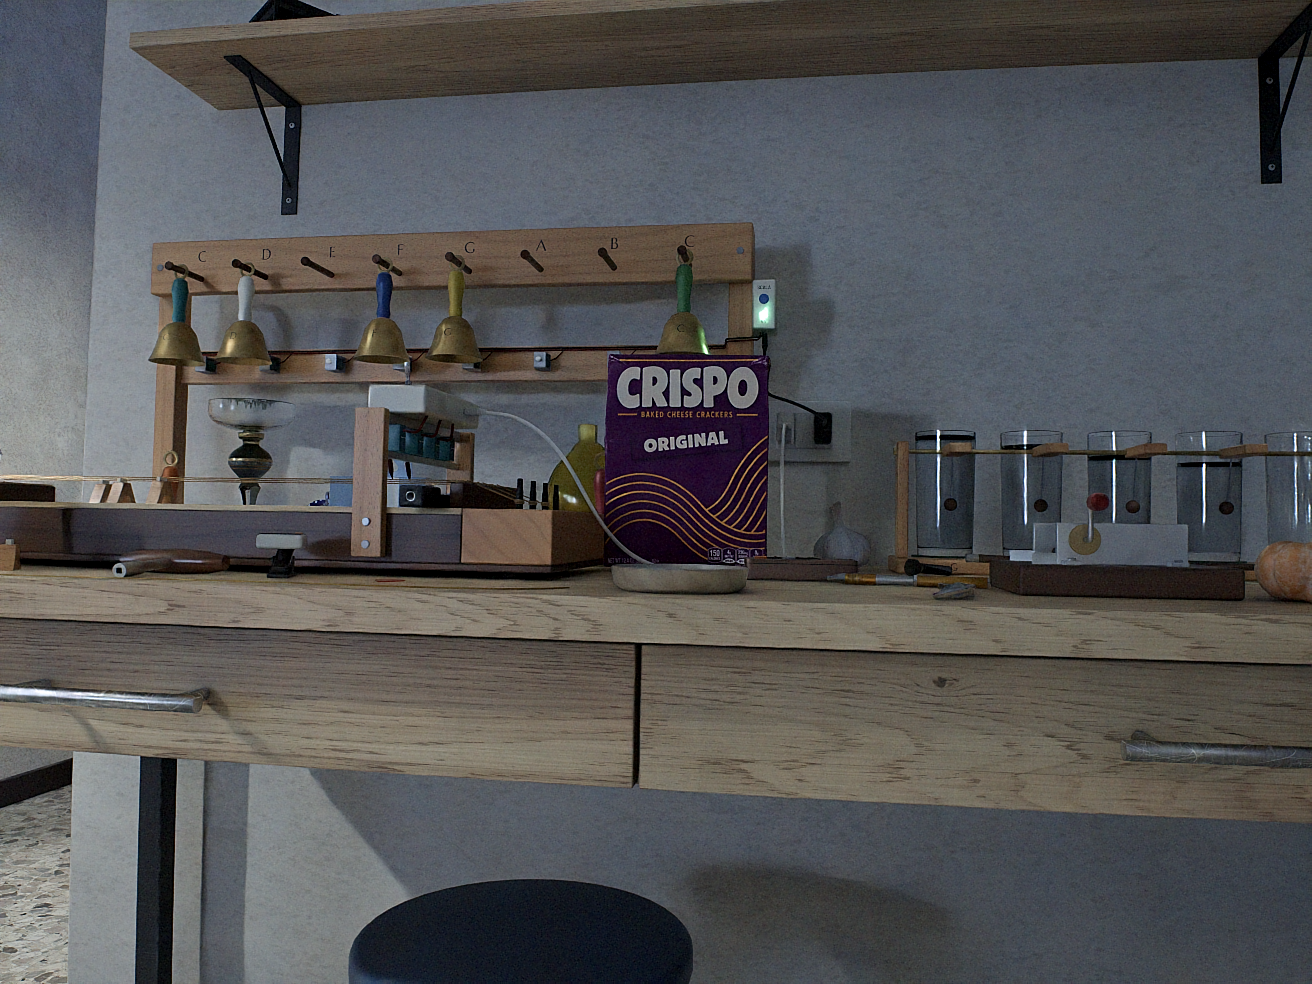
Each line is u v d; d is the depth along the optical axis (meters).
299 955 1.379
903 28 1.186
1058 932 1.225
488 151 1.388
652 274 1.216
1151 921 1.208
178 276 1.268
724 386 0.983
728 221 1.330
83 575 0.741
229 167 1.450
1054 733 0.612
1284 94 1.227
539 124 1.378
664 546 0.977
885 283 1.294
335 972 1.369
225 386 1.435
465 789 1.352
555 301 1.363
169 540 0.842
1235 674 0.597
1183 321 1.234
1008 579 0.741
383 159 1.412
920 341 1.284
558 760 0.660
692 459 0.985
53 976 1.721
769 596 0.655
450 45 1.250
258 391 1.426
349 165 1.420
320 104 1.432
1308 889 1.182
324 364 1.313
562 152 1.371
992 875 1.240
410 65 1.306
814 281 1.309
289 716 0.691
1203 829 1.204
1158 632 0.576
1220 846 1.200
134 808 1.428
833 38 1.215
